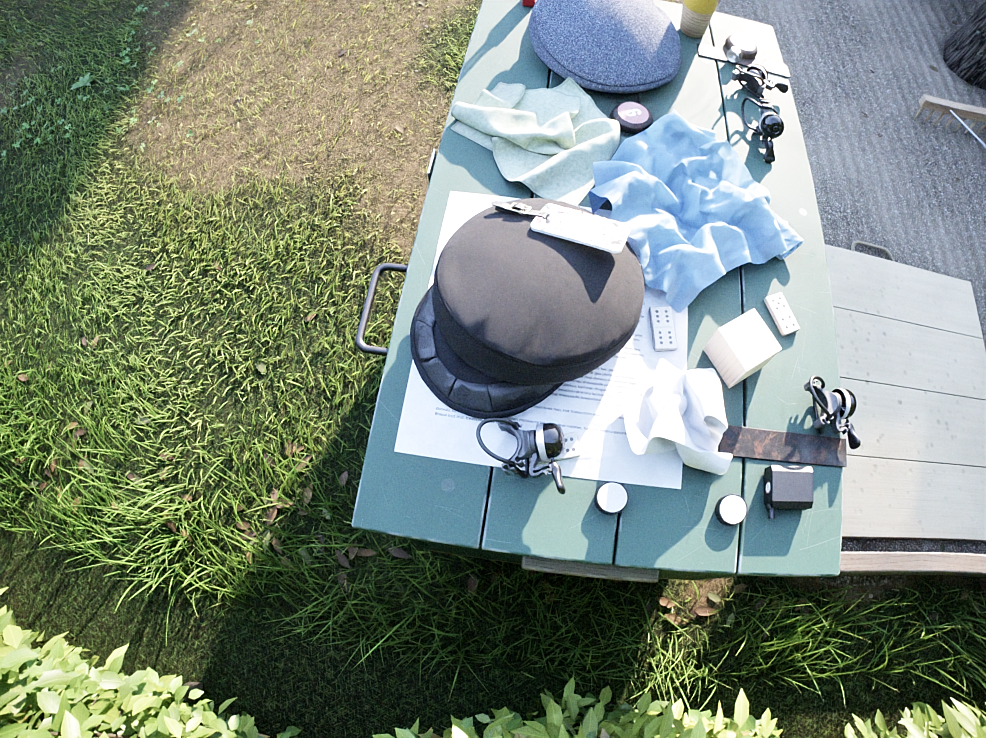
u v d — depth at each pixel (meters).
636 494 0.536
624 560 0.513
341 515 1.076
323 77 1.521
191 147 1.437
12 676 0.470
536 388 0.545
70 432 1.130
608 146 0.669
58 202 1.391
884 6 1.750
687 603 1.008
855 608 0.982
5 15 1.777
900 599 0.981
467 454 0.551
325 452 1.122
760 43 0.790
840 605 0.987
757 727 0.660
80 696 0.554
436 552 1.052
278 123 1.455
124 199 1.370
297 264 1.269
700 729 0.544
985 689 0.906
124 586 1.007
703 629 0.988
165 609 0.994
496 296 0.512
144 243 1.319
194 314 1.239
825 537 0.513
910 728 0.705
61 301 1.262
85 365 1.193
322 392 1.169
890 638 0.952
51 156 1.468
